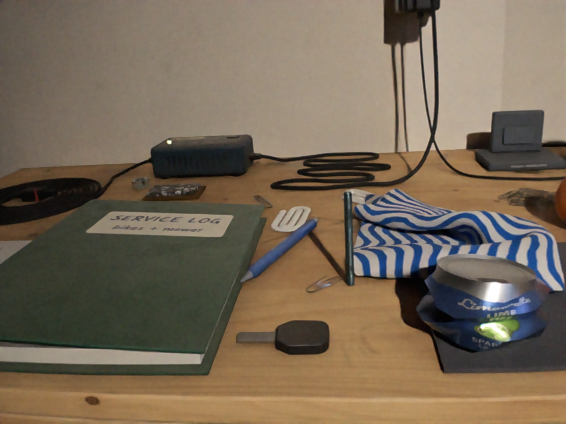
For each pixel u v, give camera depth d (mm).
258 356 293
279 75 740
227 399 262
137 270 366
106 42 747
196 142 693
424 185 589
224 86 753
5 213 582
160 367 285
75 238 422
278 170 703
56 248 402
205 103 764
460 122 738
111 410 272
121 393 269
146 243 413
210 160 675
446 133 745
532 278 276
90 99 779
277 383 269
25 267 368
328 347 295
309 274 389
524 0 675
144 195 627
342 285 368
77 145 807
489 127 737
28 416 281
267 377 275
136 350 286
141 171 748
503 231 377
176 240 419
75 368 289
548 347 276
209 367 283
